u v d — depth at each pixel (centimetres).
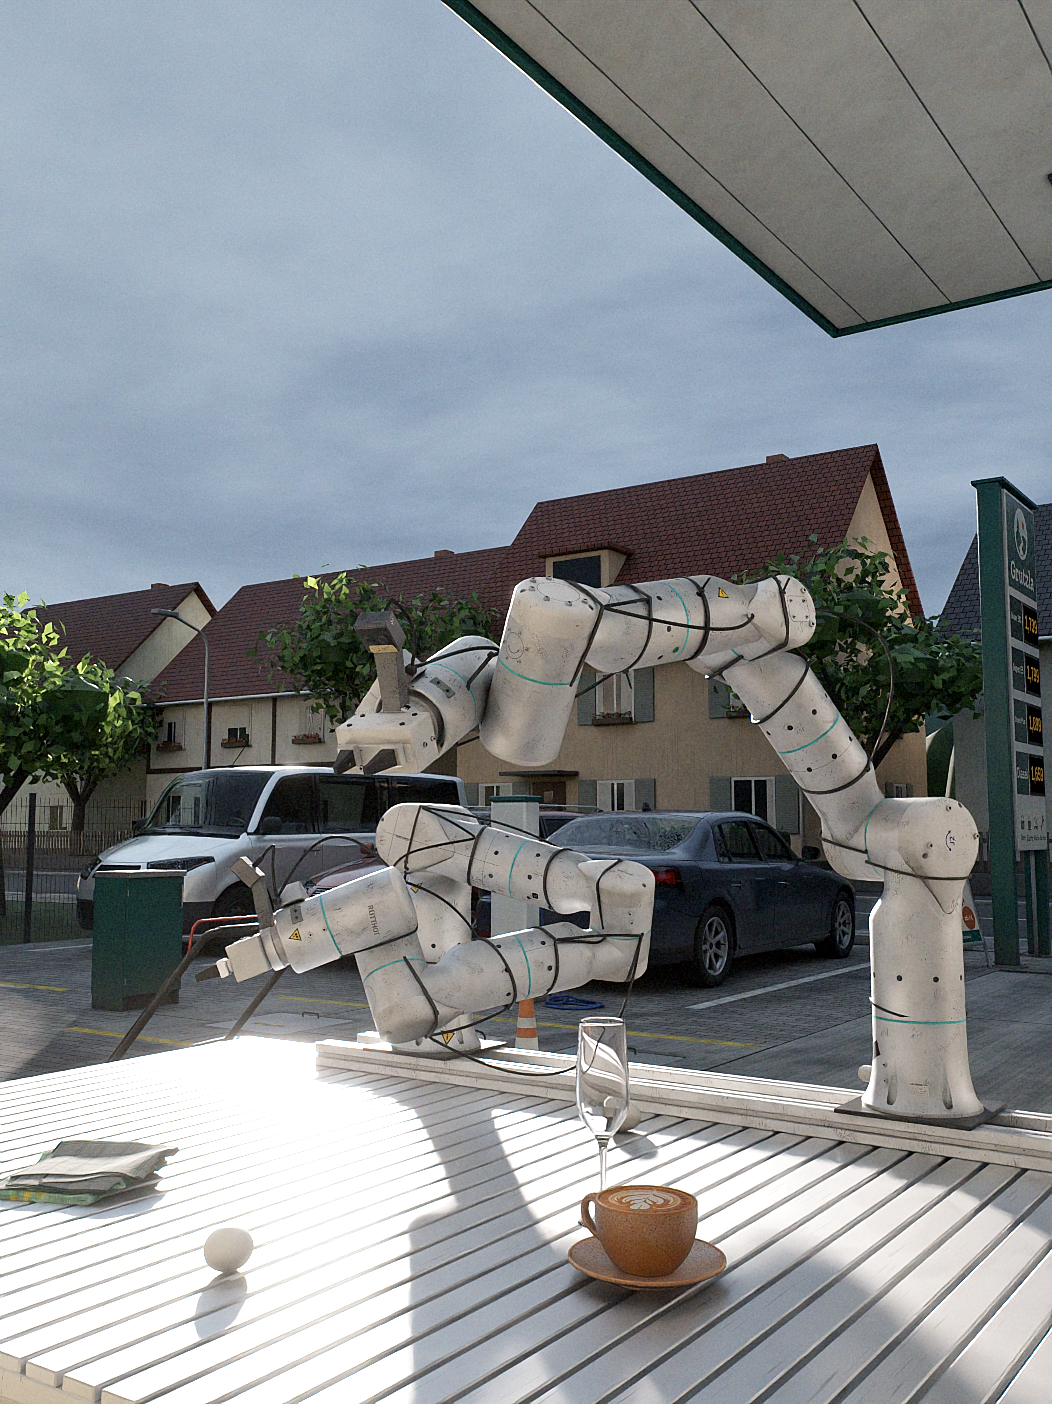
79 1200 148.2
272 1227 139.2
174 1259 129.1
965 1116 171.9
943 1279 123.6
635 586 155.3
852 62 521.8
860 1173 161.0
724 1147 173.8
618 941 204.4
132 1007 898.0
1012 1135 164.8
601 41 507.3
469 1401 97.2
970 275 721.2
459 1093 208.7
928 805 176.0
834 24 497.5
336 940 185.5
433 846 215.6
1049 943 1269.1
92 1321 113.2
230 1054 245.2
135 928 895.3
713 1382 100.6
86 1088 213.8
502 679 148.7
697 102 549.5
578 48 513.7
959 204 639.7
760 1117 184.4
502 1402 97.1
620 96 544.8
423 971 191.6
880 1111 174.9
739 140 579.5
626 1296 120.0
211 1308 116.1
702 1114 189.3
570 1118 191.6
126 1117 192.3
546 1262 127.9
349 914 185.4
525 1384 100.1
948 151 590.1
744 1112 186.3
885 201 636.1
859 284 732.1
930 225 661.5
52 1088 214.0
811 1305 116.7
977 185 623.6
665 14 490.9
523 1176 159.2
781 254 693.6
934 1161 167.0
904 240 678.0
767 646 169.6
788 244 681.9
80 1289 121.4
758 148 586.4
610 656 151.3
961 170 607.0
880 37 505.8
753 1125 184.7
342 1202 148.3
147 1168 153.9
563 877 208.8
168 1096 207.6
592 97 545.5
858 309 767.1
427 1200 149.0
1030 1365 104.2
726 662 175.9
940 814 175.7
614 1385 100.0
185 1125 186.9
